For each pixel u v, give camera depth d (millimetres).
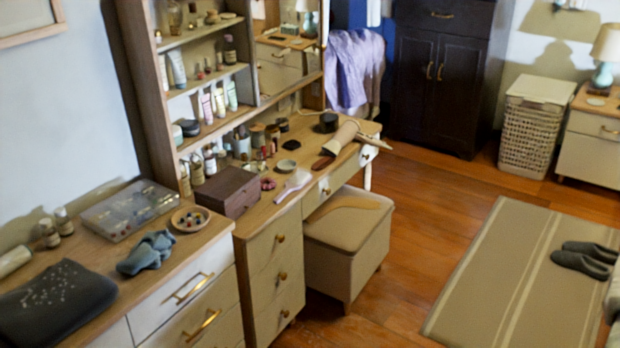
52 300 1363
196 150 2106
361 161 2423
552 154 3408
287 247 2072
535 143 3276
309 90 2595
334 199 2483
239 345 1965
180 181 1902
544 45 3385
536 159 3326
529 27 3386
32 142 1552
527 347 2301
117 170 1833
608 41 2958
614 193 3266
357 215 2381
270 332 2156
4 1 1371
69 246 1613
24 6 1414
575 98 3118
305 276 2446
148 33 1609
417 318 2453
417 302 2535
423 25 3325
